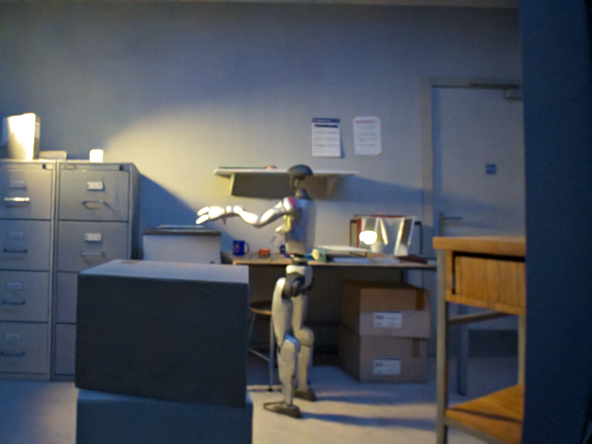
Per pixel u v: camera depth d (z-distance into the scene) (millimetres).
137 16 3126
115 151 3085
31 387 2307
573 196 309
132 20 3125
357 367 2476
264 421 1979
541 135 339
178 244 2420
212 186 3054
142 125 3088
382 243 2510
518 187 2988
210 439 948
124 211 2428
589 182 296
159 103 3092
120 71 3111
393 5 3074
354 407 2132
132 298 987
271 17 3096
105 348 996
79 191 2440
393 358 2446
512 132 3007
